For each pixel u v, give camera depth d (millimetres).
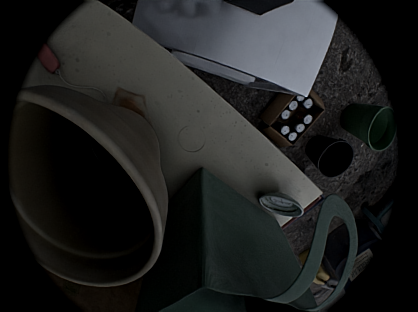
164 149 347
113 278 197
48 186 248
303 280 147
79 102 120
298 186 388
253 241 277
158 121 323
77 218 263
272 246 306
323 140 1055
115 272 204
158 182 156
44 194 240
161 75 289
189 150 348
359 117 927
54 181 259
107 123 125
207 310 280
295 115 1090
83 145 315
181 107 312
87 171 319
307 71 397
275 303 301
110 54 272
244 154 353
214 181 348
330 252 1526
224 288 156
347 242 1399
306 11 338
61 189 267
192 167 365
